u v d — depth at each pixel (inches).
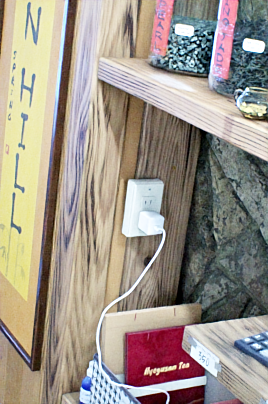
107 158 73.01
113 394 69.13
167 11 64.75
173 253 79.86
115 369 72.54
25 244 84.08
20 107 83.48
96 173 73.00
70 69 74.12
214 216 76.96
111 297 78.90
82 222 74.01
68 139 74.58
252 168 71.55
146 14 70.70
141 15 70.52
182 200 78.26
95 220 74.57
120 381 72.95
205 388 76.00
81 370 79.45
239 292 75.24
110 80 67.82
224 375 56.09
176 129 75.32
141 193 73.33
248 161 72.03
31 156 81.64
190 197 78.58
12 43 84.57
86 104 71.20
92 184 73.19
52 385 80.46
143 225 73.30
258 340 58.02
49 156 77.96
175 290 81.49
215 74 59.64
